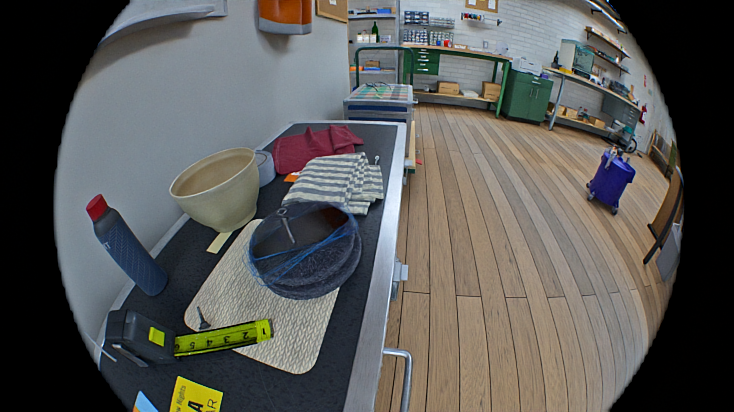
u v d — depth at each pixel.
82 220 0.209
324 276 0.262
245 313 0.247
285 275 0.254
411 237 1.163
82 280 0.191
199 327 0.217
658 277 0.684
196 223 0.384
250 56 0.648
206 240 0.349
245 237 0.351
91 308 0.200
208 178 0.392
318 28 1.119
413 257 1.061
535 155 1.964
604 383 0.425
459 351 0.704
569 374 0.536
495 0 2.199
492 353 0.679
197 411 0.145
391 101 1.200
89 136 0.205
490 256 1.039
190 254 0.322
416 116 2.778
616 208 1.283
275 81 0.835
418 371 0.661
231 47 0.549
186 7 0.285
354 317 0.253
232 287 0.275
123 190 0.313
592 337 0.620
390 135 0.683
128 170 0.321
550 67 2.551
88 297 0.199
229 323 0.234
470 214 1.290
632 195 1.429
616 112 2.226
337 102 1.683
